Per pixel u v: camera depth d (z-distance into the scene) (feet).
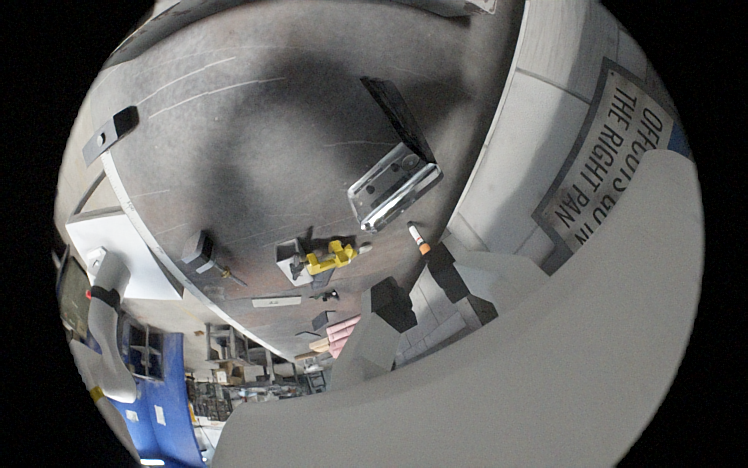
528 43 0.557
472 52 0.522
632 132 0.231
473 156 1.004
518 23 0.367
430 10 0.350
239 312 1.349
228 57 0.305
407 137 0.756
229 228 0.788
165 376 4.174
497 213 1.323
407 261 1.646
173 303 4.559
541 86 0.667
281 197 0.799
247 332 1.673
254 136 0.559
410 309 0.251
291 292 1.387
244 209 0.757
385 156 0.830
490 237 1.433
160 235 0.594
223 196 0.664
